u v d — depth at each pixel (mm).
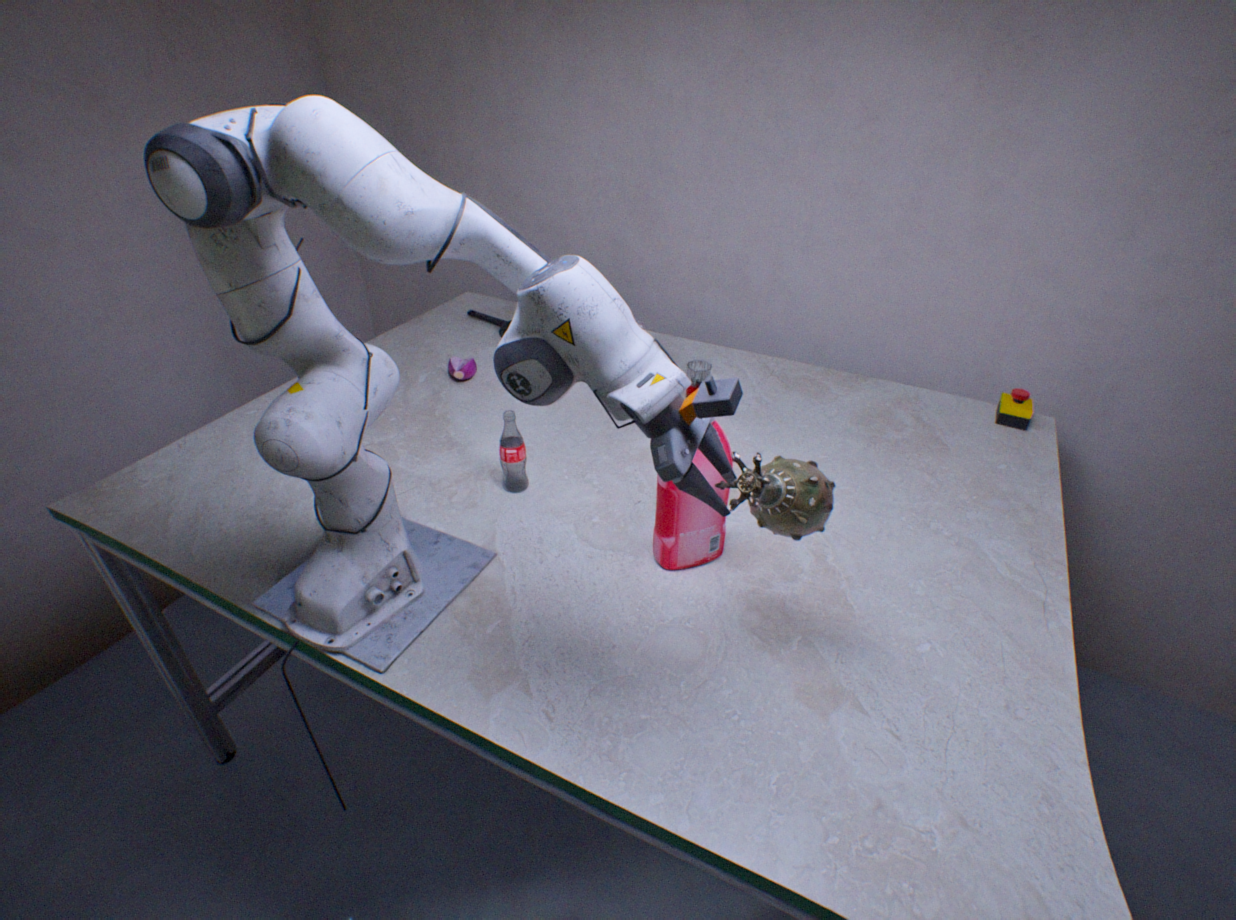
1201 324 1479
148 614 1446
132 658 2023
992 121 1461
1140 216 1429
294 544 1179
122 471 1355
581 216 2048
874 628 1032
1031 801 802
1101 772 1754
